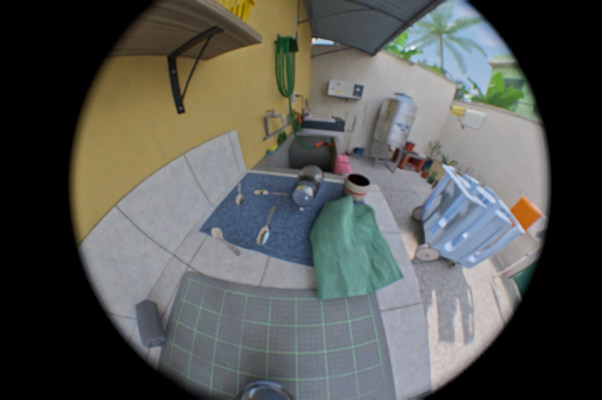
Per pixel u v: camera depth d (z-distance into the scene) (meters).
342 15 0.719
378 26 0.721
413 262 0.844
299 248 0.263
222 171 0.387
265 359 0.083
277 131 0.831
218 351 0.073
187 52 0.117
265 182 0.460
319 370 0.074
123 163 0.084
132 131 0.091
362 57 1.576
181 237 0.225
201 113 0.255
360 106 2.205
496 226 0.293
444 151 1.975
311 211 0.356
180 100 0.175
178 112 0.182
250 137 0.549
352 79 1.893
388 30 0.719
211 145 0.316
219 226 0.285
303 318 0.149
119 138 0.068
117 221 0.069
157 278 0.128
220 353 0.071
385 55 1.440
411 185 1.922
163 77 0.111
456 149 1.624
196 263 0.197
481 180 1.052
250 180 0.466
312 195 0.309
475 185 0.623
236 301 0.157
